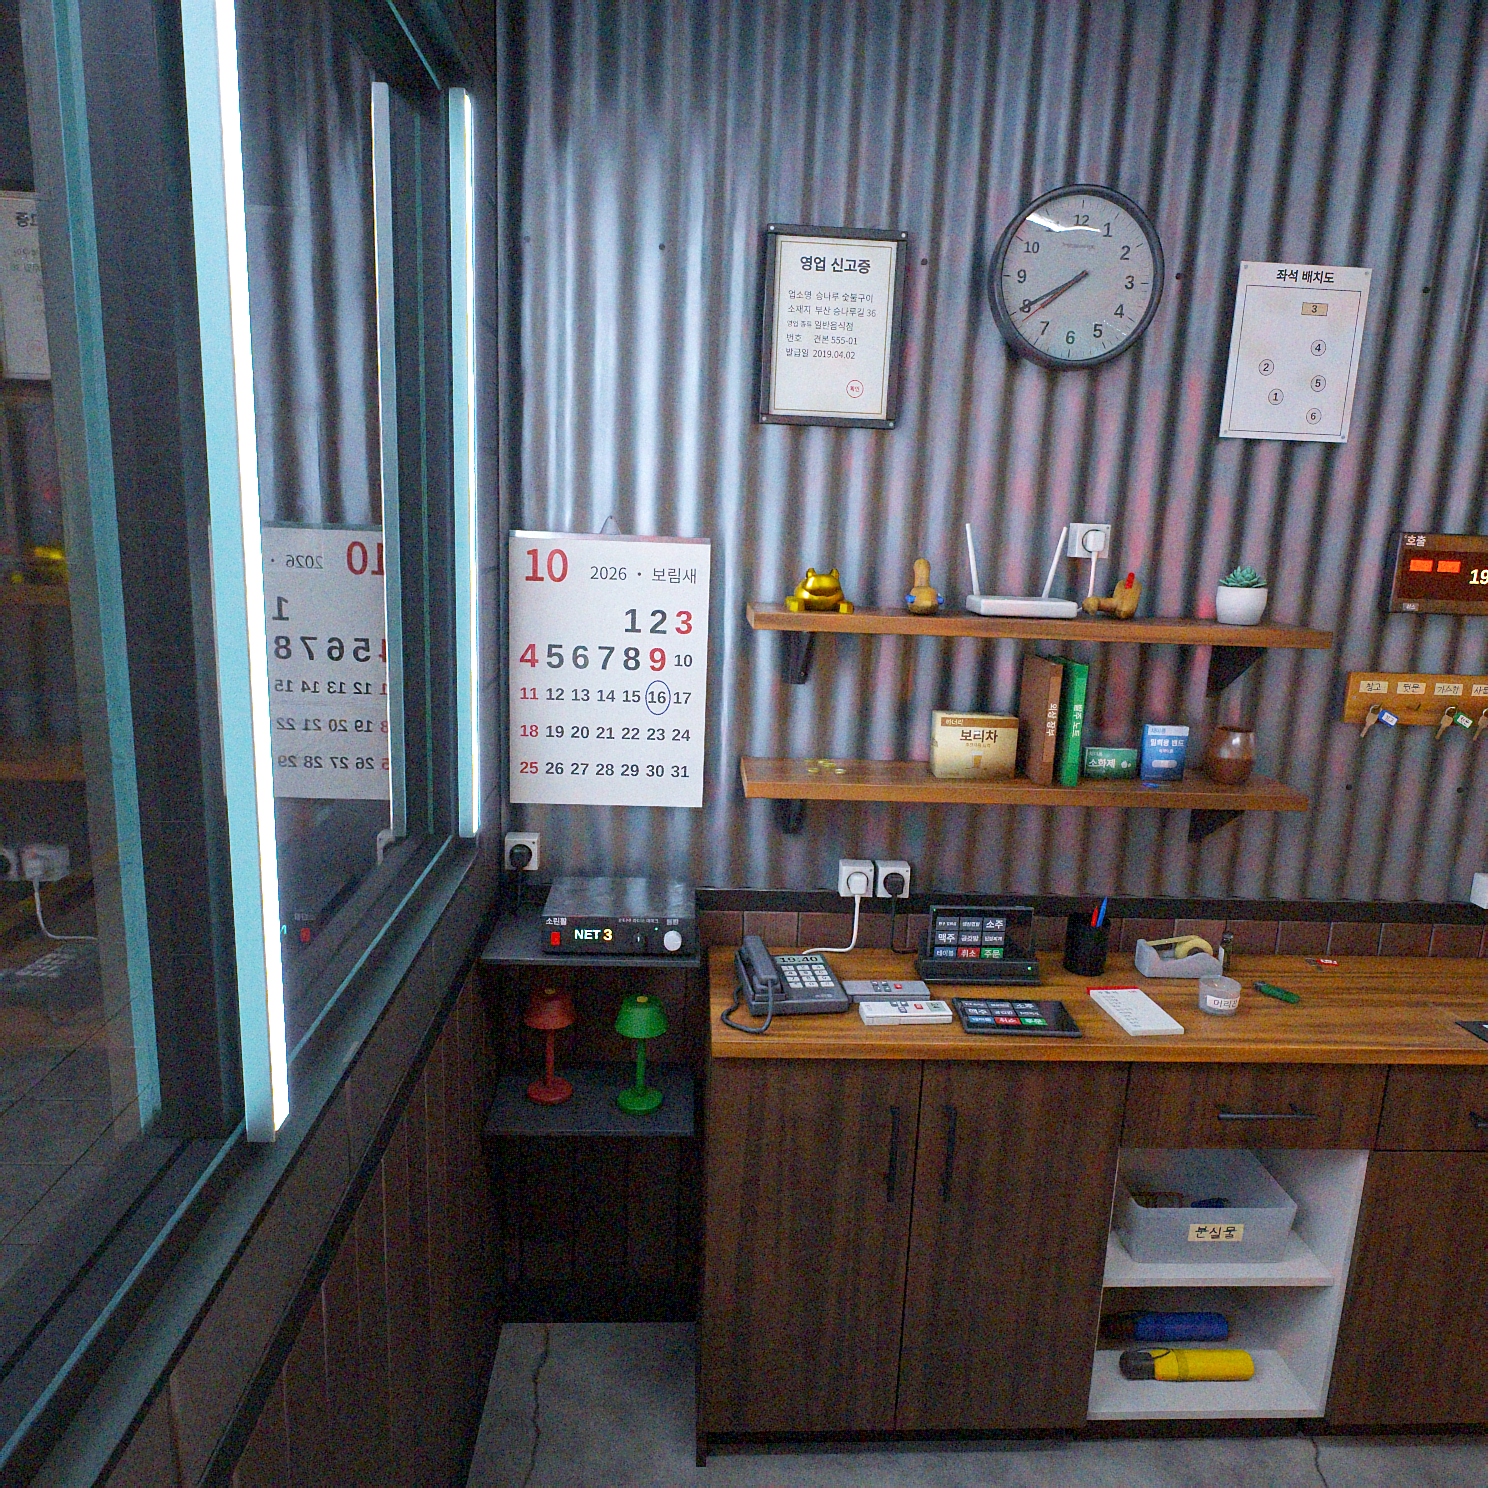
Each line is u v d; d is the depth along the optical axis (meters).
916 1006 1.861
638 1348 2.242
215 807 0.904
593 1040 2.175
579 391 1.928
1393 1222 1.923
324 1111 1.065
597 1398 2.112
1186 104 1.890
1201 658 2.095
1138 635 1.865
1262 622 2.027
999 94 1.879
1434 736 2.147
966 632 1.847
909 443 1.975
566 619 1.996
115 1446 0.676
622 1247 2.273
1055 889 2.180
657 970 2.153
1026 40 1.849
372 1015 1.252
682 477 1.977
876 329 1.922
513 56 1.821
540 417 1.938
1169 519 2.044
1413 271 1.972
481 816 1.870
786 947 2.149
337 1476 1.146
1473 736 2.117
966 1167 1.853
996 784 1.929
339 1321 1.138
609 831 2.090
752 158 1.863
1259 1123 1.867
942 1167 1.850
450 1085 1.677
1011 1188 1.866
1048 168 1.900
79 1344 0.710
